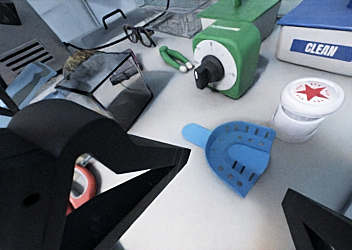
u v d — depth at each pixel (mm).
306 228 59
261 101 185
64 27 1334
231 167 145
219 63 162
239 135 164
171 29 376
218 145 163
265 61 227
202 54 178
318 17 167
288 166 135
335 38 158
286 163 137
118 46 422
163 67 291
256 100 188
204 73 165
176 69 275
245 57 148
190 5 437
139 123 216
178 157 81
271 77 205
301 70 199
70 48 529
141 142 55
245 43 143
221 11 247
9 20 198
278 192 126
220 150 159
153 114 220
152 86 262
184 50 311
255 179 129
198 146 171
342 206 112
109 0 887
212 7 268
